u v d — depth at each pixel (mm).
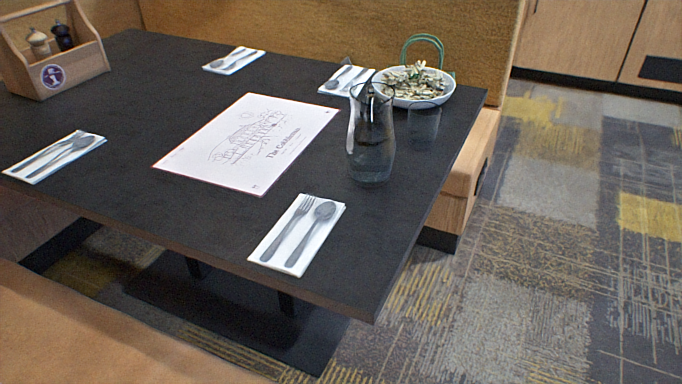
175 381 981
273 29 2136
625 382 1427
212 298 1702
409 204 950
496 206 2102
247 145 1137
